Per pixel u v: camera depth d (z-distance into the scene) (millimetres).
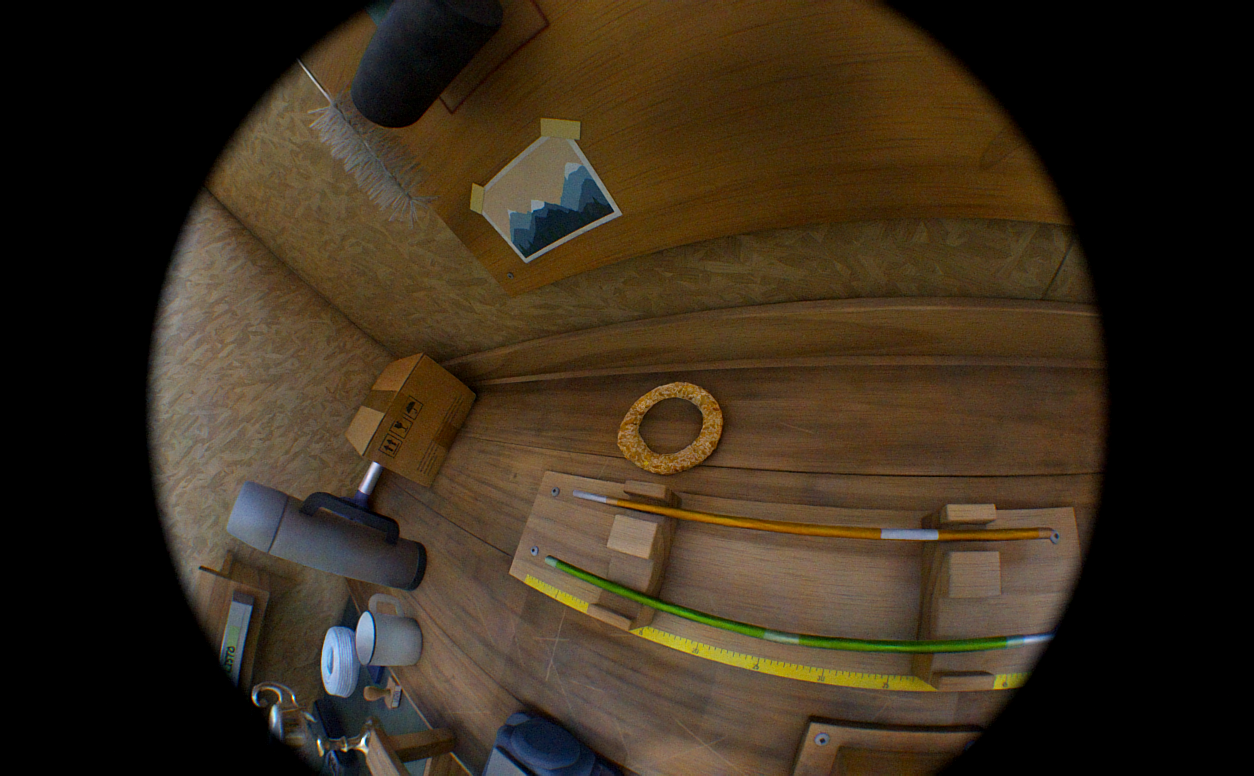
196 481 241
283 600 365
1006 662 70
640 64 113
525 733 154
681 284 291
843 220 162
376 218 277
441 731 204
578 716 194
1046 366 140
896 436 211
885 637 132
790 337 281
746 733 141
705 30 87
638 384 390
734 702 160
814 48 77
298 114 130
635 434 333
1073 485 91
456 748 197
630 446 325
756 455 271
